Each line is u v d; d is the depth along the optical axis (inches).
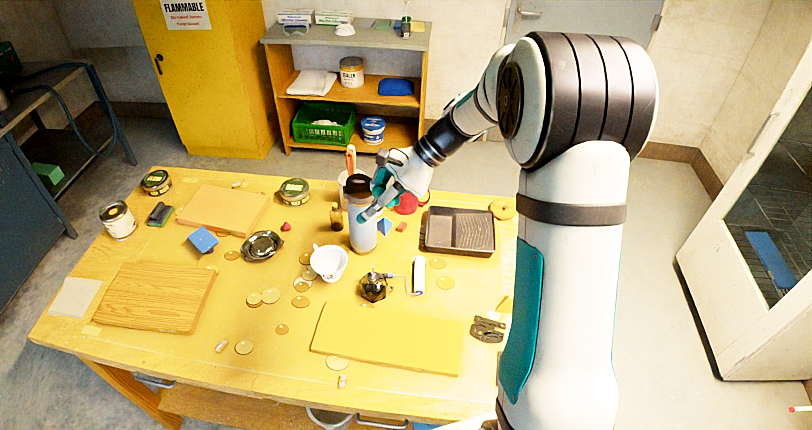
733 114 98.72
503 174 112.28
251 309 41.51
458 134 26.70
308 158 115.79
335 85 106.92
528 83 10.39
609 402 11.21
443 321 40.35
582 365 11.25
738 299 65.21
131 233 47.96
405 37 90.15
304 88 101.99
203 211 50.28
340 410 39.31
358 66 102.24
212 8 84.23
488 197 54.55
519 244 12.81
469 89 112.04
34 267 80.08
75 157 95.46
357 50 107.79
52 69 85.09
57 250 89.04
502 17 97.09
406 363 37.11
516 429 12.02
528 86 10.40
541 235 11.32
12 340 71.15
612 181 10.50
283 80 106.11
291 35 92.23
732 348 64.81
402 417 35.05
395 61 108.83
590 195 10.53
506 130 11.97
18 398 62.85
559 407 11.08
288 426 55.97
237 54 92.44
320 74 108.14
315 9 100.99
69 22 108.05
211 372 36.43
